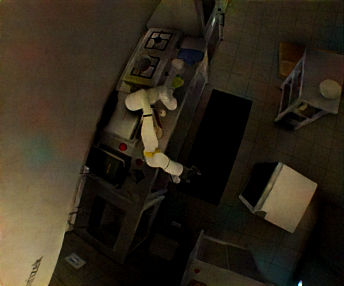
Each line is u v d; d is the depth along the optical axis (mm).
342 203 1689
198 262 1210
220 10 1689
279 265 1736
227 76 2358
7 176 192
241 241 1929
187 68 1528
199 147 2272
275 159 2022
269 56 2258
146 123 816
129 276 1232
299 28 2209
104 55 307
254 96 2222
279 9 2346
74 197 1488
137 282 1192
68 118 281
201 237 1798
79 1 205
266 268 1767
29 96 193
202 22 1343
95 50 280
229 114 2254
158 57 1438
